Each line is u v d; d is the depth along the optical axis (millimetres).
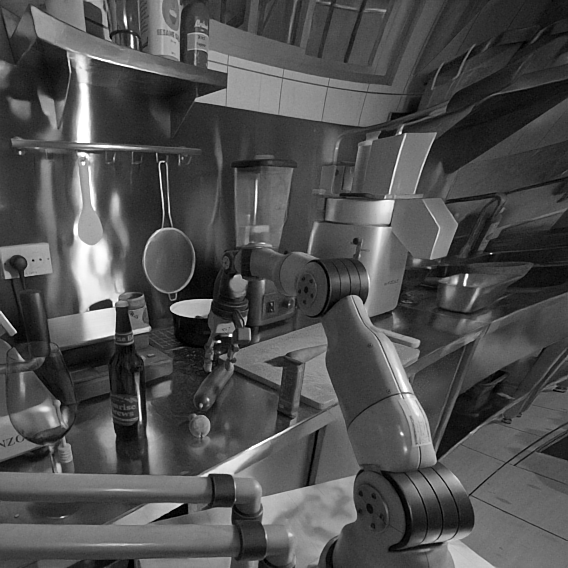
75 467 587
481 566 520
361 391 350
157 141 1051
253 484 261
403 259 1219
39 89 846
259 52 1178
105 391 784
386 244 1129
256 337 1105
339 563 380
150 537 207
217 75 918
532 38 1589
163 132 1051
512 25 1840
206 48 927
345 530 373
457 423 1809
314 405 739
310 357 898
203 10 897
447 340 1068
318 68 1337
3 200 881
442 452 1608
